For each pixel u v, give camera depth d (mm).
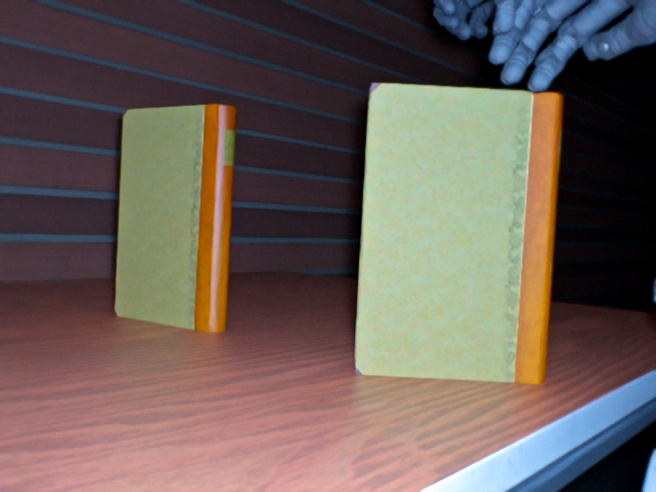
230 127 721
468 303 567
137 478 327
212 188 720
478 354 569
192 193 737
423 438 411
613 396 558
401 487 334
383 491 328
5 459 342
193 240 736
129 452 361
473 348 568
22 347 603
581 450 562
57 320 750
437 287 566
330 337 736
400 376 569
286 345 678
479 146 562
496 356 569
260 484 328
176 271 750
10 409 424
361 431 418
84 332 689
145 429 400
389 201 563
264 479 335
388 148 562
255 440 391
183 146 744
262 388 507
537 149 562
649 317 1063
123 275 798
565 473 514
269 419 432
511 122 561
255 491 320
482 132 562
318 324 820
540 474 496
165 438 386
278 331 756
